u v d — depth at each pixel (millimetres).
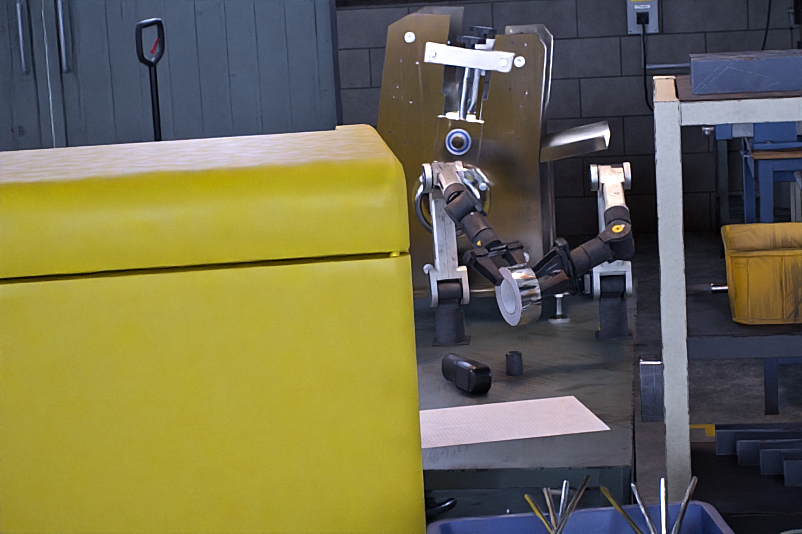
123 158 3178
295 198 2924
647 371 4235
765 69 3748
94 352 2932
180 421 2957
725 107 3669
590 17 9976
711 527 2581
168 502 2974
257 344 2949
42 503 2960
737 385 6931
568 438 3997
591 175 4724
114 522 2972
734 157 10015
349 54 10148
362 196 2930
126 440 2955
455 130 5070
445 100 5088
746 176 7567
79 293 2918
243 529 2989
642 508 2585
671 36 9946
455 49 5031
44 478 2954
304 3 10342
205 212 2915
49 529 2966
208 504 2979
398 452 2989
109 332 2930
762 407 6619
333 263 2940
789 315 3798
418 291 5136
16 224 2897
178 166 3005
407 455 2991
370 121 10196
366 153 3036
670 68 9974
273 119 10468
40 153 3346
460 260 5138
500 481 3845
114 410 2947
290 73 10415
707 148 10023
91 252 2910
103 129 10583
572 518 2637
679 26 9933
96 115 10574
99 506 2967
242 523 2987
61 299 2917
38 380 2932
